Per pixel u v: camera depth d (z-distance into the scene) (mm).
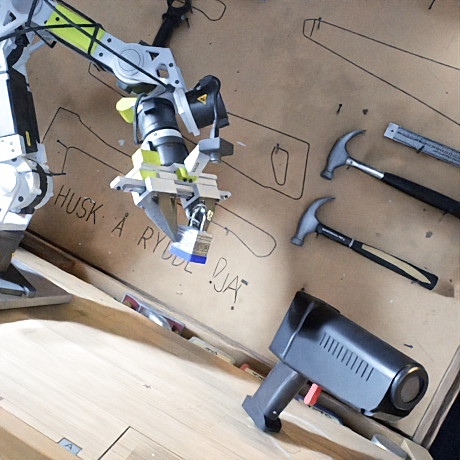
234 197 1047
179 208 1069
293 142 1030
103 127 1114
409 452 856
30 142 681
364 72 1010
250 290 1029
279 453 590
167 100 648
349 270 993
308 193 1018
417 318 963
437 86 981
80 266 1049
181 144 628
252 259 1032
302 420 741
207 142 579
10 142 637
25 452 387
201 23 1084
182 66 1087
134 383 589
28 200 649
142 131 638
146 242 1078
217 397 672
